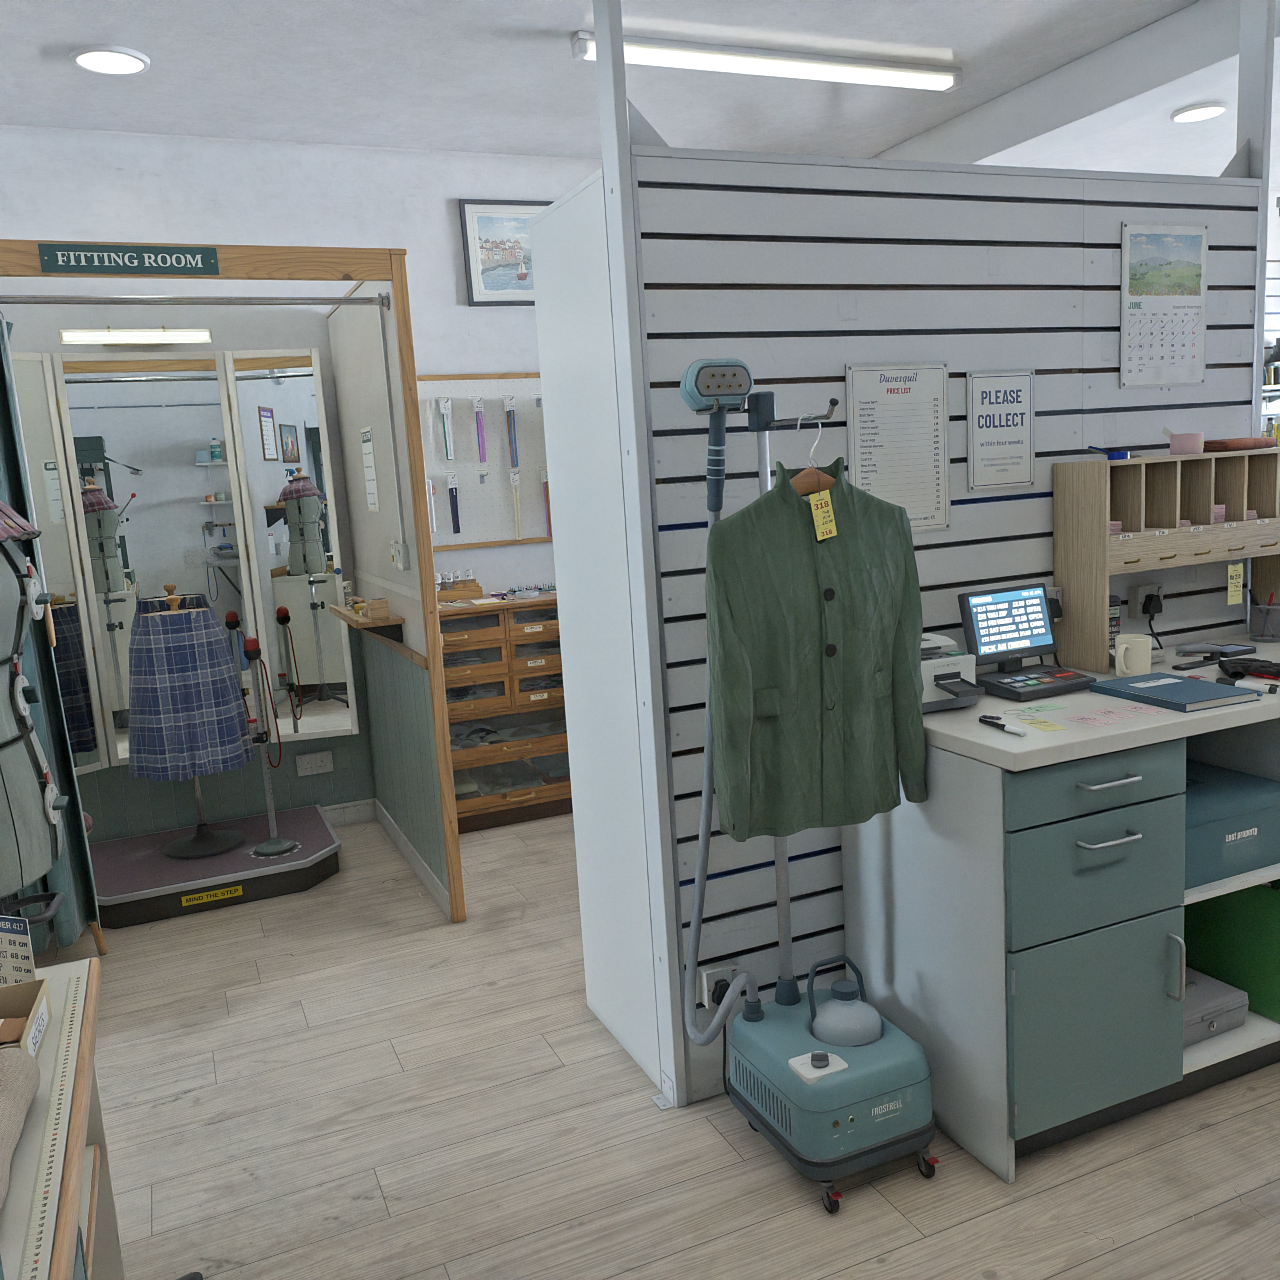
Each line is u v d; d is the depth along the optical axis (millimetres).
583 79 3978
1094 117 4118
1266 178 2975
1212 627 3123
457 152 4759
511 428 4928
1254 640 3022
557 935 3597
